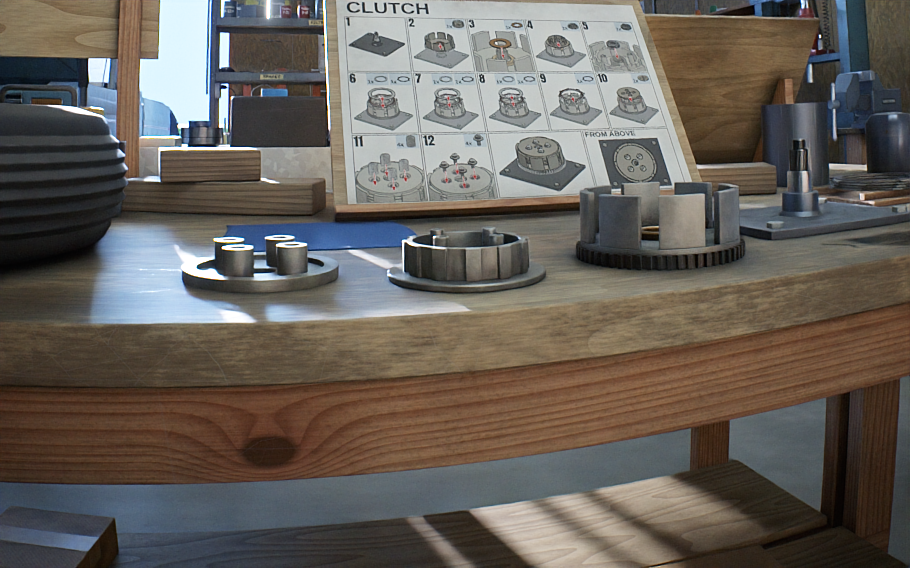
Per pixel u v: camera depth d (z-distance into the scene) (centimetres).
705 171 100.0
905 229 61.6
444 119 91.7
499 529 125.4
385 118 90.0
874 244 55.9
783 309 47.3
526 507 133.8
